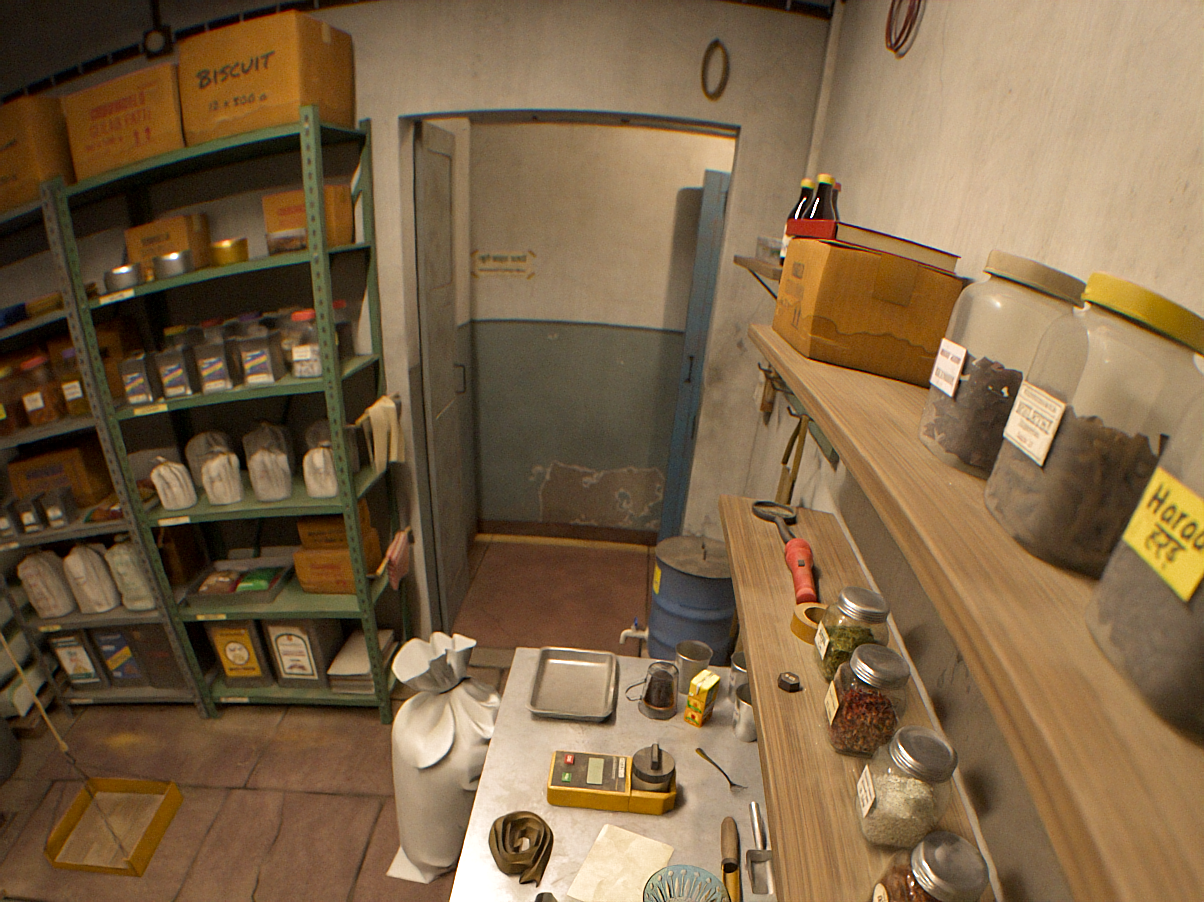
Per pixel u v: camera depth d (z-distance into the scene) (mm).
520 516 3536
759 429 1901
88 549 1953
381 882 2120
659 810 1198
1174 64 183
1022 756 243
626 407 2994
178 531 2128
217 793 2302
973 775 673
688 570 1759
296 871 2121
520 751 1283
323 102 940
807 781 680
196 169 1142
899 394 620
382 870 2148
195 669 2334
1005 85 380
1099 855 194
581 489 3389
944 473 425
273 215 1225
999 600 293
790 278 724
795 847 625
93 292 1272
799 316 683
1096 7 214
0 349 1476
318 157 994
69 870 2044
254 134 905
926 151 600
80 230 1213
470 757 1778
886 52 626
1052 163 365
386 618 2641
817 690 780
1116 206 310
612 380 2878
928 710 787
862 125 805
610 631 3059
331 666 2426
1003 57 361
